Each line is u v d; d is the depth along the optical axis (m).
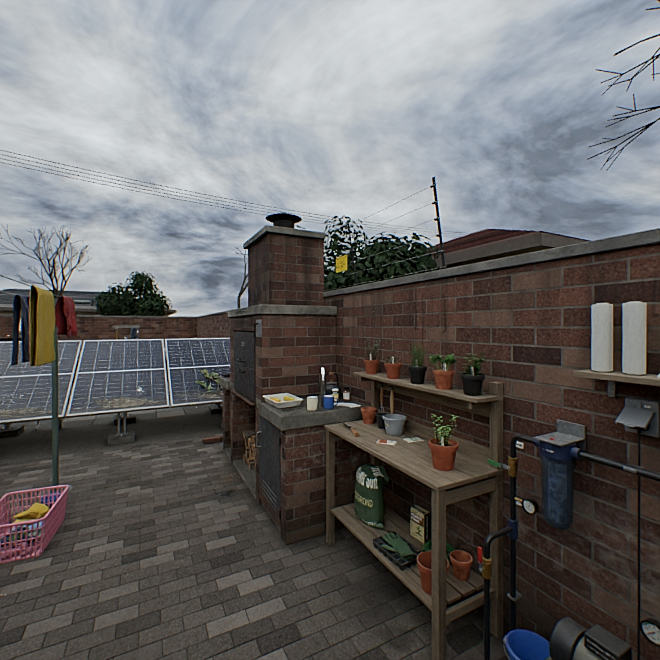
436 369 1.988
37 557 2.371
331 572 2.218
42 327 1.941
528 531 1.656
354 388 3.014
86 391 4.710
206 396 5.144
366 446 2.082
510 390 1.734
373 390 2.675
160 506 3.038
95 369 5.107
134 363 5.410
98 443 4.667
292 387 3.092
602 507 1.388
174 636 1.764
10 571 2.238
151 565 2.289
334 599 2.000
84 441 4.749
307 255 3.414
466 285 1.966
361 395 2.918
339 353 3.241
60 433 5.107
